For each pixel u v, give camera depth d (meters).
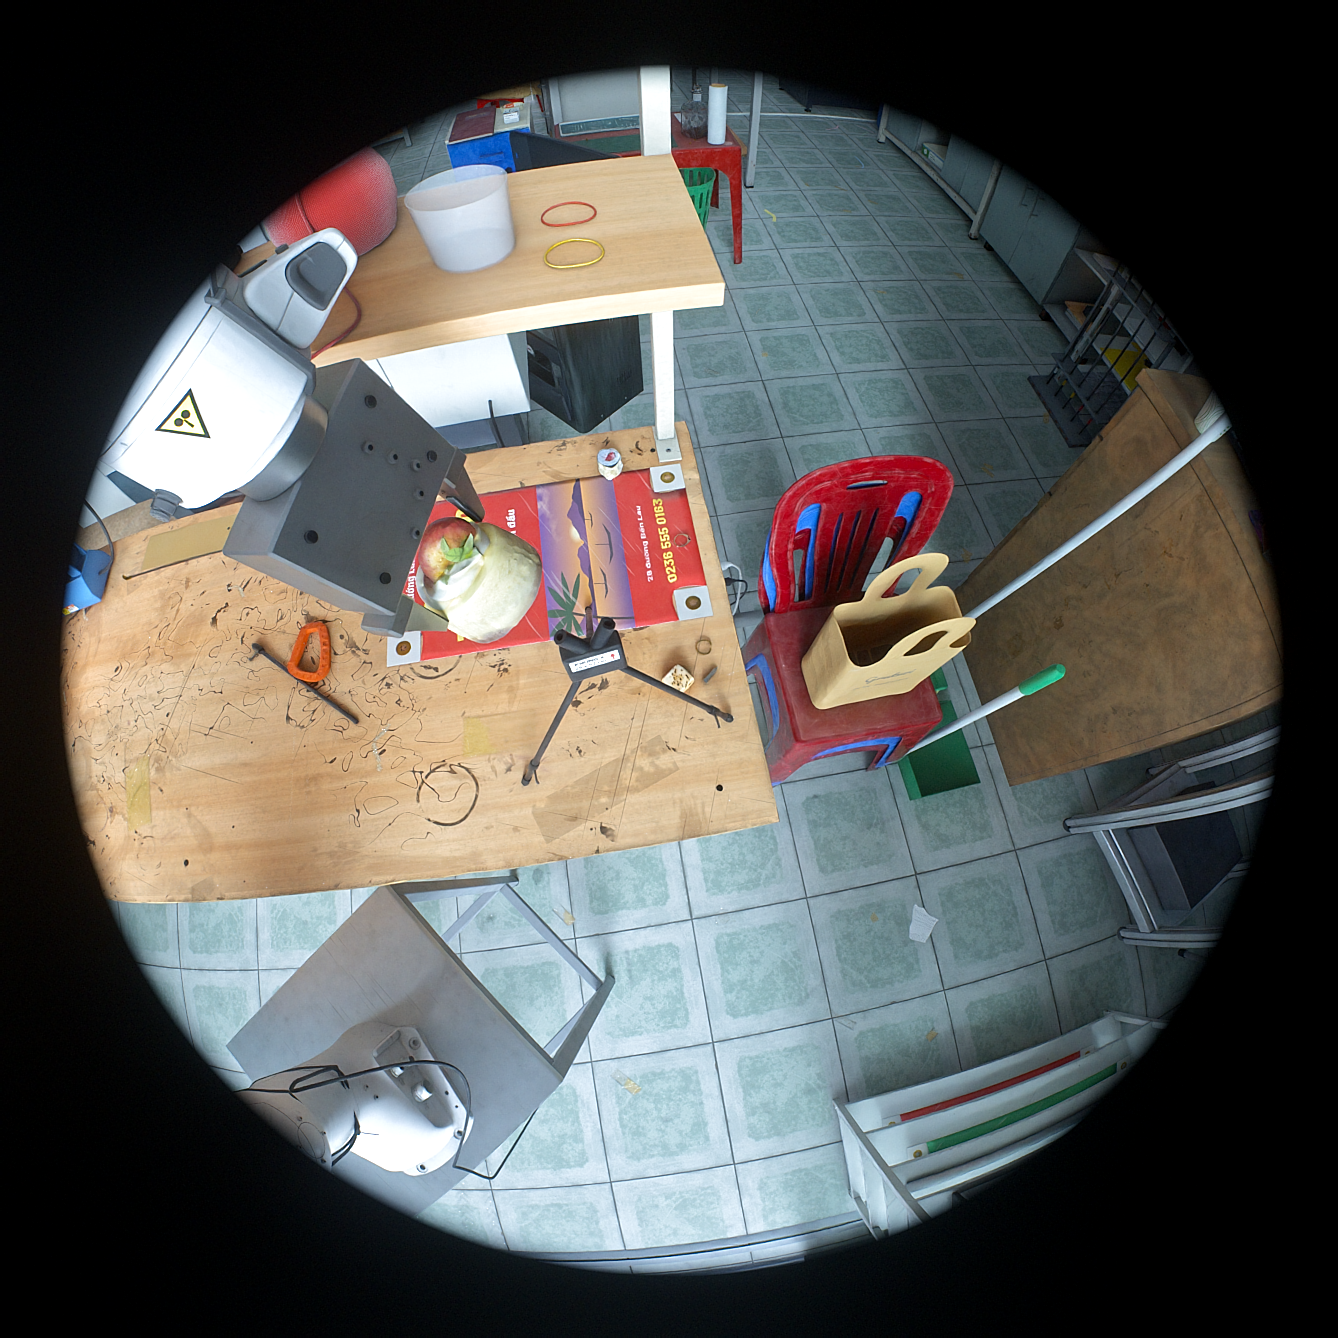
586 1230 1.052
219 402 0.156
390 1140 0.533
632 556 0.704
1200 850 1.103
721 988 1.260
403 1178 0.585
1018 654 1.306
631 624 0.669
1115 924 1.277
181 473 0.164
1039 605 1.200
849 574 1.061
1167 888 1.125
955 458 1.823
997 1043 1.191
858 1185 1.045
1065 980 1.235
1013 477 1.795
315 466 0.214
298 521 0.211
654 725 0.623
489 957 1.288
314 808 0.592
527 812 0.590
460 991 0.679
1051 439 1.863
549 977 1.272
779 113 2.933
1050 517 1.112
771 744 1.183
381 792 0.598
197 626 0.679
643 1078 1.188
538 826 0.584
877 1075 1.178
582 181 0.398
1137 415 0.828
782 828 1.393
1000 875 1.337
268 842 0.577
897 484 0.886
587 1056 1.207
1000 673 1.392
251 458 0.175
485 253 0.360
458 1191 1.081
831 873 1.352
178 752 0.615
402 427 0.253
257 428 0.170
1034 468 1.811
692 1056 1.205
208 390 0.151
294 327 0.175
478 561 0.316
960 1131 0.955
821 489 0.869
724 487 1.781
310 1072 0.495
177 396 0.143
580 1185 1.097
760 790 0.595
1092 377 1.888
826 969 1.271
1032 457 1.830
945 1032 1.207
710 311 2.109
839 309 2.116
